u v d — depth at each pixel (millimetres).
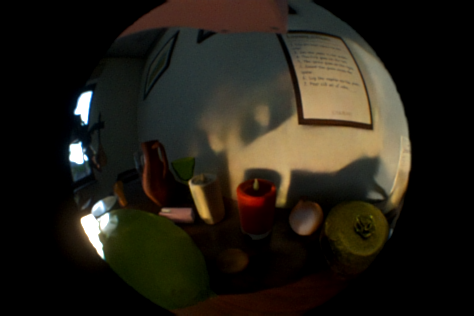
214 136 330
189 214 216
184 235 84
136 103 883
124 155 822
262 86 225
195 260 61
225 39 213
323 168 203
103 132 453
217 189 224
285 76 191
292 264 93
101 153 436
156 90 493
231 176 337
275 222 210
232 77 252
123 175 613
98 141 373
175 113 409
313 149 208
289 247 133
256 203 145
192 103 344
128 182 479
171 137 465
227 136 307
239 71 237
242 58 220
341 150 171
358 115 116
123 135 786
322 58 115
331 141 181
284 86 201
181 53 318
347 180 171
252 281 76
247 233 172
